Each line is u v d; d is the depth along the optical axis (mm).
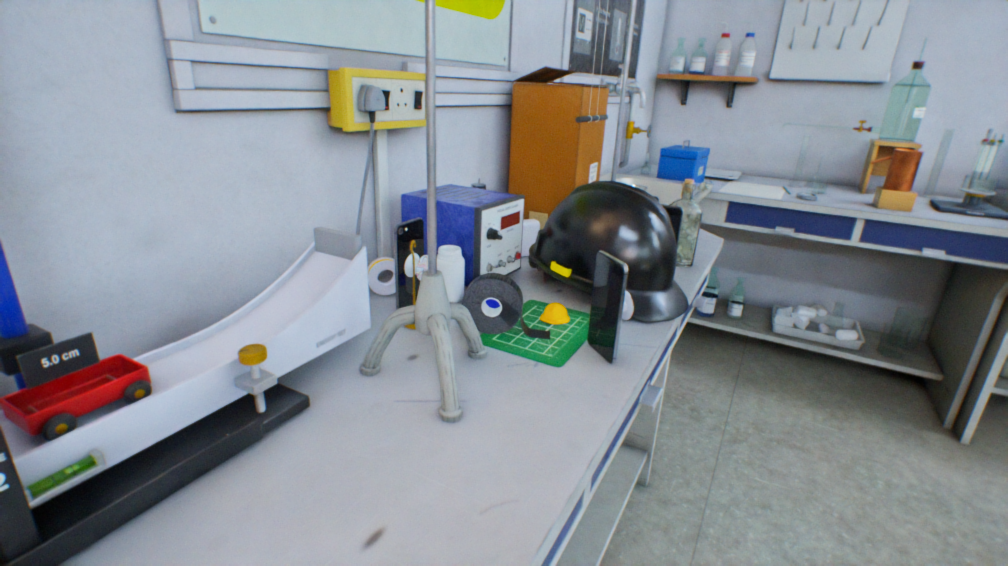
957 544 1347
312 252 650
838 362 2255
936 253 1646
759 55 2216
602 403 589
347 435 516
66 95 506
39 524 378
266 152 710
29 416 376
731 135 2355
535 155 1210
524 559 390
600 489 1308
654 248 797
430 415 553
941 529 1392
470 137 1145
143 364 447
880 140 1980
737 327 2261
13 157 481
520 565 385
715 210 1941
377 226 932
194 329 671
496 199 894
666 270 817
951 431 1814
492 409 569
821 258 2327
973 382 1758
